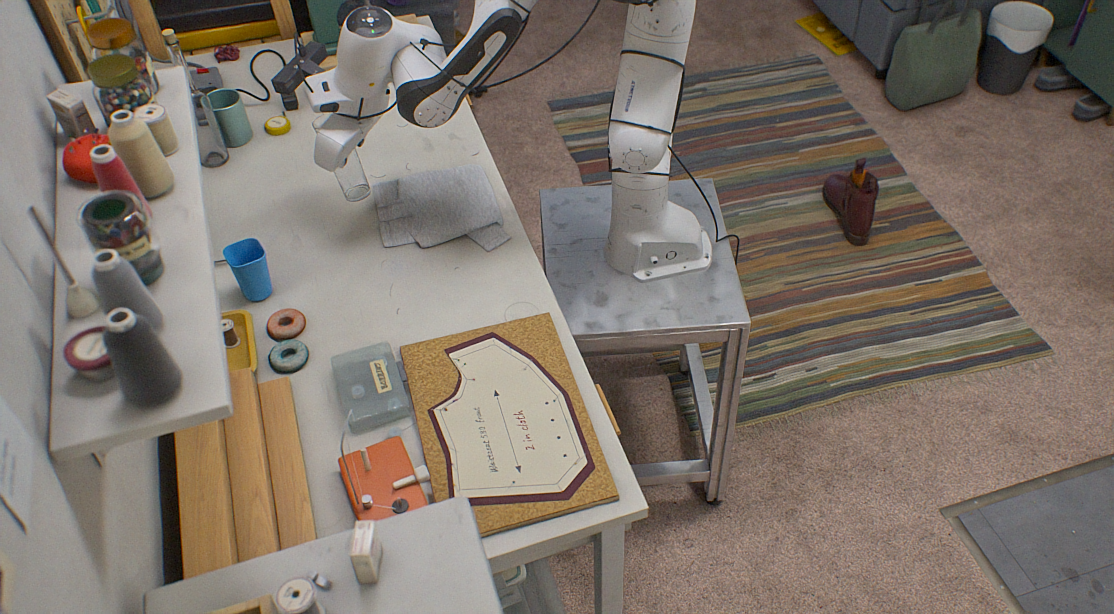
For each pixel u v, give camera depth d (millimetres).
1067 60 3432
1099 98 3442
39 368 1068
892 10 3331
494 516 1471
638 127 1697
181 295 1175
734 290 1964
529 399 1618
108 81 1308
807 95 3515
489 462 1534
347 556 1190
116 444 1048
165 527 1424
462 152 2094
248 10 2418
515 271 1846
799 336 2733
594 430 1592
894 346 2706
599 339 1904
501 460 1536
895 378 2629
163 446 1536
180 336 1130
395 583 1165
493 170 2053
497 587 1888
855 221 2929
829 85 3554
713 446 2198
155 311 1119
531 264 1859
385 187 2007
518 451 1548
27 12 1427
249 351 1679
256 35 2472
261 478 1468
